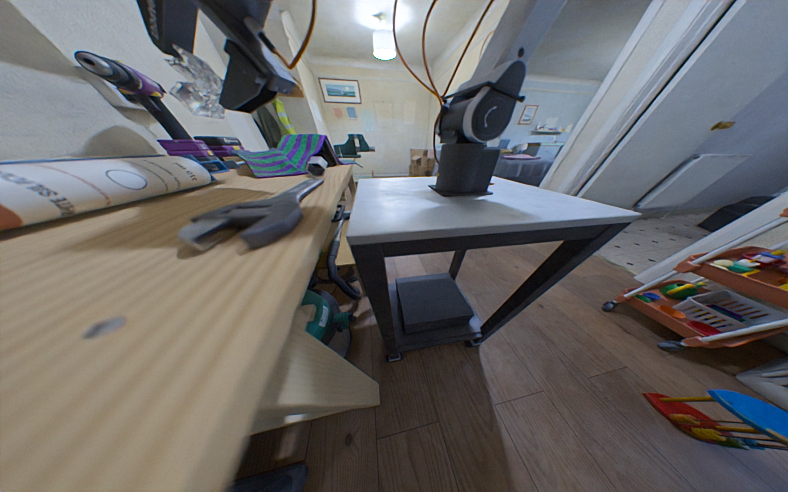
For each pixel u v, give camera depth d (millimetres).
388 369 631
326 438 482
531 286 348
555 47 2498
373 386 477
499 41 184
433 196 274
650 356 673
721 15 801
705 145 1362
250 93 187
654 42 865
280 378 116
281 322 70
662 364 648
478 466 441
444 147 250
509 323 795
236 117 900
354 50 2598
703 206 2053
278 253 102
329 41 2374
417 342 541
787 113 1287
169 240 116
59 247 107
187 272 87
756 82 979
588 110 1142
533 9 161
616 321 806
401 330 575
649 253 1318
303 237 120
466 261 1219
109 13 472
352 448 466
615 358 666
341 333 567
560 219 190
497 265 1179
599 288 993
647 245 1424
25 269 89
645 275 1018
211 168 268
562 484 418
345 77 3035
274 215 124
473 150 236
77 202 138
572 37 2266
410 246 182
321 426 503
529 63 2988
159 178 190
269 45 160
